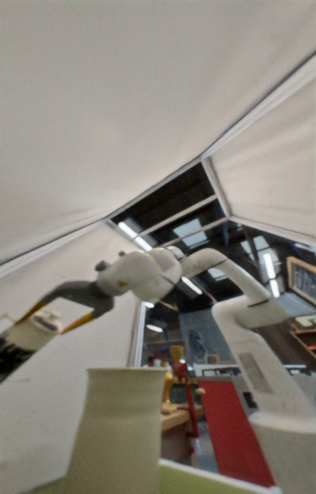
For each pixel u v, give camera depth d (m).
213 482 0.193
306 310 4.288
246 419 0.537
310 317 2.650
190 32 0.055
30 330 0.193
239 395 0.595
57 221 0.244
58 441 0.222
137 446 0.152
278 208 0.489
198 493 0.175
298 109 0.260
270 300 0.242
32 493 0.175
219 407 0.697
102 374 0.205
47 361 0.269
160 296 0.168
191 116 0.142
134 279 0.173
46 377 0.255
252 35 0.088
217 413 0.705
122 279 0.178
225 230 4.574
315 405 0.591
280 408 0.158
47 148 0.076
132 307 0.577
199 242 5.582
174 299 7.601
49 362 0.270
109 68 0.053
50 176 0.102
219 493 0.175
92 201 0.252
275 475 0.132
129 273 0.177
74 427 0.244
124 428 0.160
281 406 0.159
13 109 0.050
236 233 5.610
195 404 2.721
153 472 0.147
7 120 0.052
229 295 7.176
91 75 0.052
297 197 0.390
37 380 0.243
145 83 0.069
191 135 0.235
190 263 0.350
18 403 0.213
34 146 0.069
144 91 0.074
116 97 0.068
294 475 0.121
